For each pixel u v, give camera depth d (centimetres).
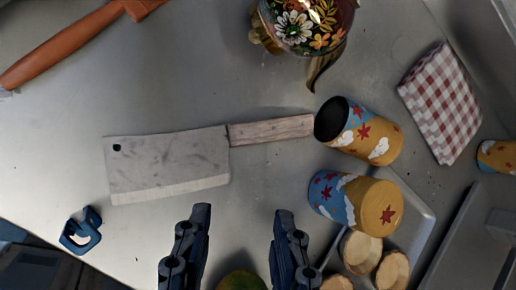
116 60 35.2
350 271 48.0
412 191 54.8
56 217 33.0
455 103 57.4
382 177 53.7
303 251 18.8
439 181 60.7
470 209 61.5
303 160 46.6
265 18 35.1
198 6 39.1
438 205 60.8
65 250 33.5
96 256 34.8
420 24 57.2
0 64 30.7
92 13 33.1
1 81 29.8
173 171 37.4
